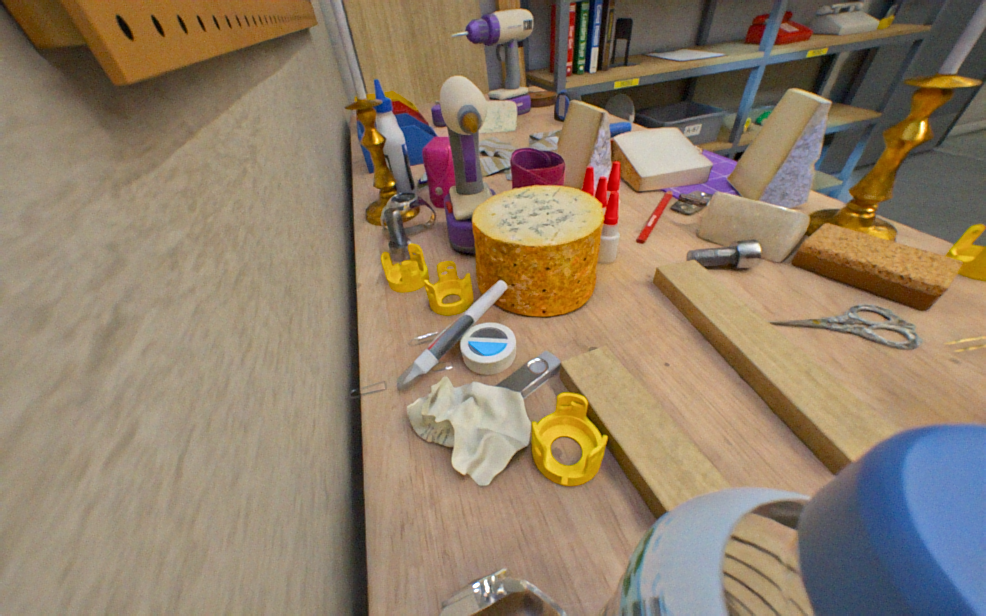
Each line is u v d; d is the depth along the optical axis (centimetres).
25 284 8.4
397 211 43.8
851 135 239.2
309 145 46.0
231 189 20.4
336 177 62.3
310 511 19.7
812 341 31.5
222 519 12.8
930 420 25.3
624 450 23.4
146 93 14.8
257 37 25.4
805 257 38.3
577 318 36.2
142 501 9.9
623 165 59.8
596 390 27.0
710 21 178.6
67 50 11.4
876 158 260.1
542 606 19.4
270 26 30.5
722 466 24.1
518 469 25.1
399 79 155.0
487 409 28.0
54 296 8.9
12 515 7.0
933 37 211.0
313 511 20.0
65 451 8.3
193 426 12.5
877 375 28.4
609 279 40.5
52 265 9.1
